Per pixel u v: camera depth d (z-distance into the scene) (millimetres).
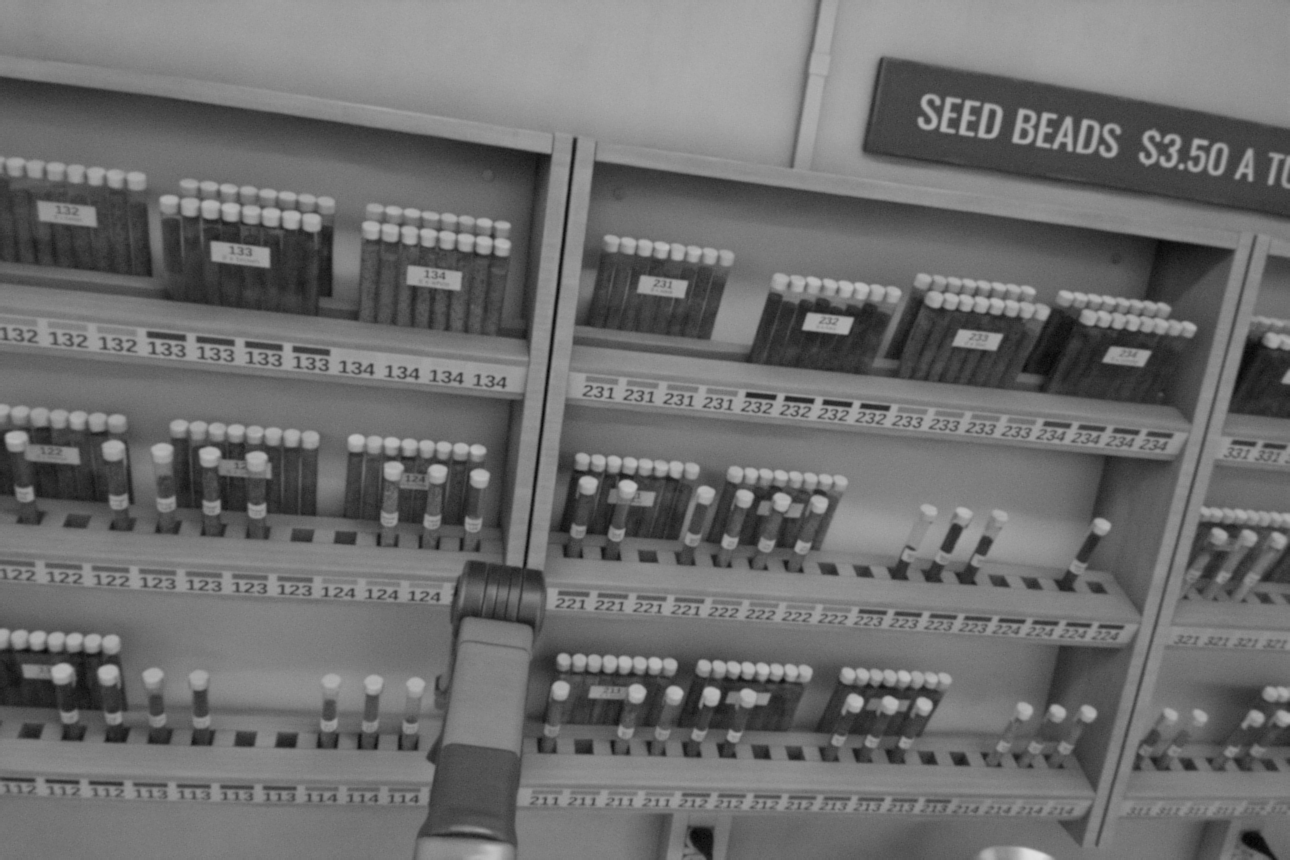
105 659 1204
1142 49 1259
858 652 1374
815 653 1363
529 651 730
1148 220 1150
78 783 1099
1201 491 1246
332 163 1118
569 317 1065
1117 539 1331
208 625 1215
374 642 1255
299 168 1114
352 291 1153
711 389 1113
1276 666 1498
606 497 1177
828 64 1185
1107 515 1354
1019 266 1282
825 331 1133
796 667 1363
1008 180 1270
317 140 1110
